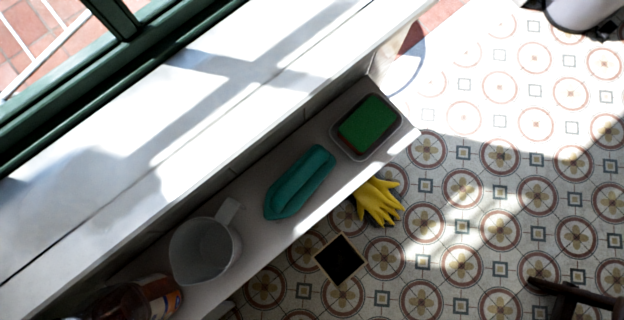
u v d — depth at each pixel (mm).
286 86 404
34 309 361
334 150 657
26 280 365
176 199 382
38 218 376
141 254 623
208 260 621
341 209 1394
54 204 379
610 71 1500
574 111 1468
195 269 568
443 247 1369
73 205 379
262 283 1343
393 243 1371
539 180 1416
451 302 1333
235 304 1322
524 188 1410
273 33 415
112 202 380
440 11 1548
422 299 1334
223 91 402
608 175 1421
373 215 1344
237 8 421
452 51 1515
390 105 648
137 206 379
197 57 410
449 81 1490
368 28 417
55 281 365
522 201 1401
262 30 416
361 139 620
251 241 627
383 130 623
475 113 1466
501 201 1401
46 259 369
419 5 422
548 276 1350
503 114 1465
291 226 632
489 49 1517
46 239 373
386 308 1328
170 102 400
